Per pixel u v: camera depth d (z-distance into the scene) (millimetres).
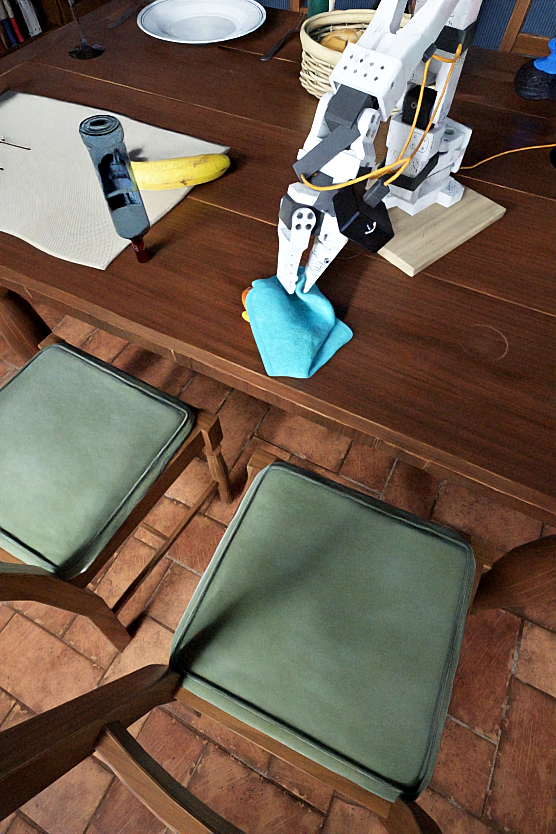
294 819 852
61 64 823
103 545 690
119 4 977
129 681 462
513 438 413
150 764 374
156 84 780
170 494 1195
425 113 450
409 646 605
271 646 603
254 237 564
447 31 390
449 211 569
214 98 754
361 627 616
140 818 854
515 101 745
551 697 955
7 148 670
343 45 719
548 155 660
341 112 360
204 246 555
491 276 526
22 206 595
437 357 463
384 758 543
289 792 874
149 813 857
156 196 604
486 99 749
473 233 555
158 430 784
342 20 767
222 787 877
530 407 430
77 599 699
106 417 795
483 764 895
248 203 601
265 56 831
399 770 538
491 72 801
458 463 408
